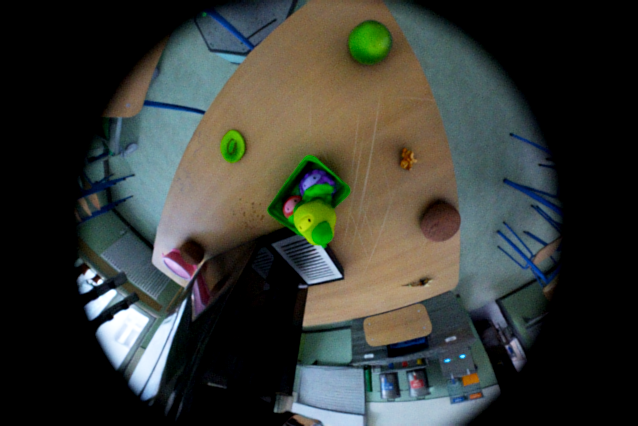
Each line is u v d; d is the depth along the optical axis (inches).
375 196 9.60
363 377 71.15
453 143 28.43
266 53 4.98
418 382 45.81
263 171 9.18
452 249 11.85
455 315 52.91
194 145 8.08
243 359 7.57
